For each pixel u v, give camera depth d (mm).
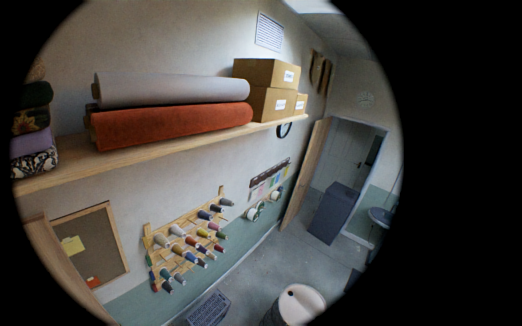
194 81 564
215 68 874
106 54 534
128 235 868
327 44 1860
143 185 828
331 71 2225
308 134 2465
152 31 604
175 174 946
